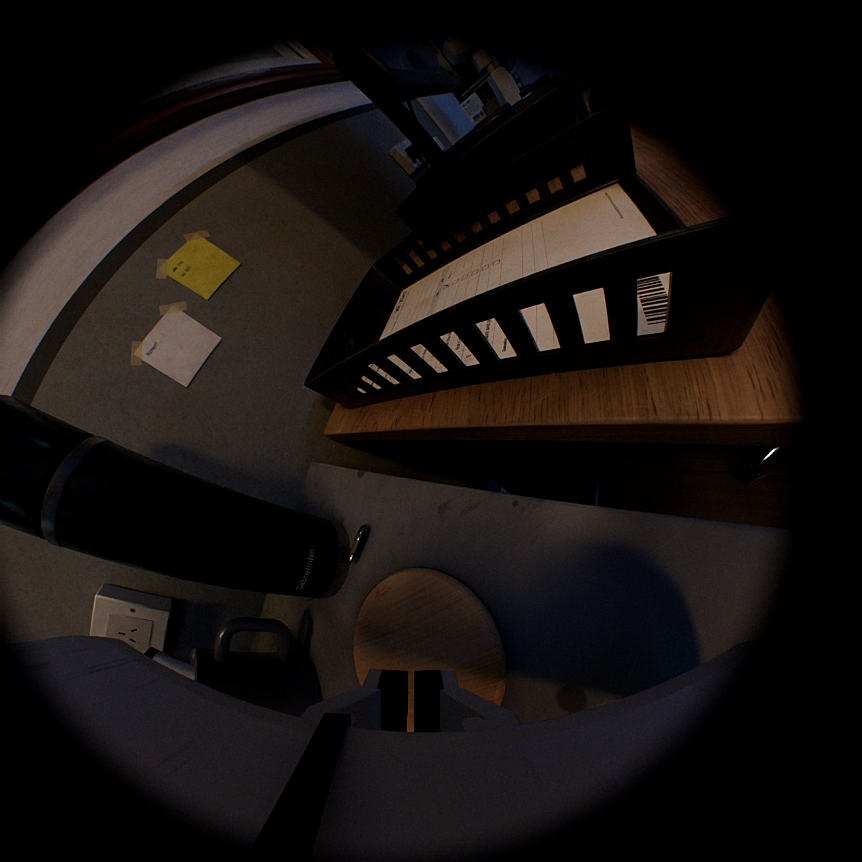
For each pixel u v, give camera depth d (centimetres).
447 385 16.7
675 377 6.2
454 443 29.8
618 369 8.4
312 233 29.5
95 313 14.2
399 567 14.1
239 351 25.6
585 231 11.1
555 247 13.0
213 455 24.5
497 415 13.2
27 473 5.2
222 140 17.3
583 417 9.3
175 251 18.4
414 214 28.0
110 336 15.7
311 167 27.1
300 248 28.7
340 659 14.0
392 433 21.5
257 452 28.0
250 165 21.0
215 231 20.8
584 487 26.9
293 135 23.6
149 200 14.6
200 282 21.0
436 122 52.2
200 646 22.0
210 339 23.0
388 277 31.6
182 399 21.8
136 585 18.0
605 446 58.3
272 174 23.4
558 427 10.6
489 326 15.7
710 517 30.5
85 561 14.6
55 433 6.7
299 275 29.3
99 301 14.2
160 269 17.7
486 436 15.1
